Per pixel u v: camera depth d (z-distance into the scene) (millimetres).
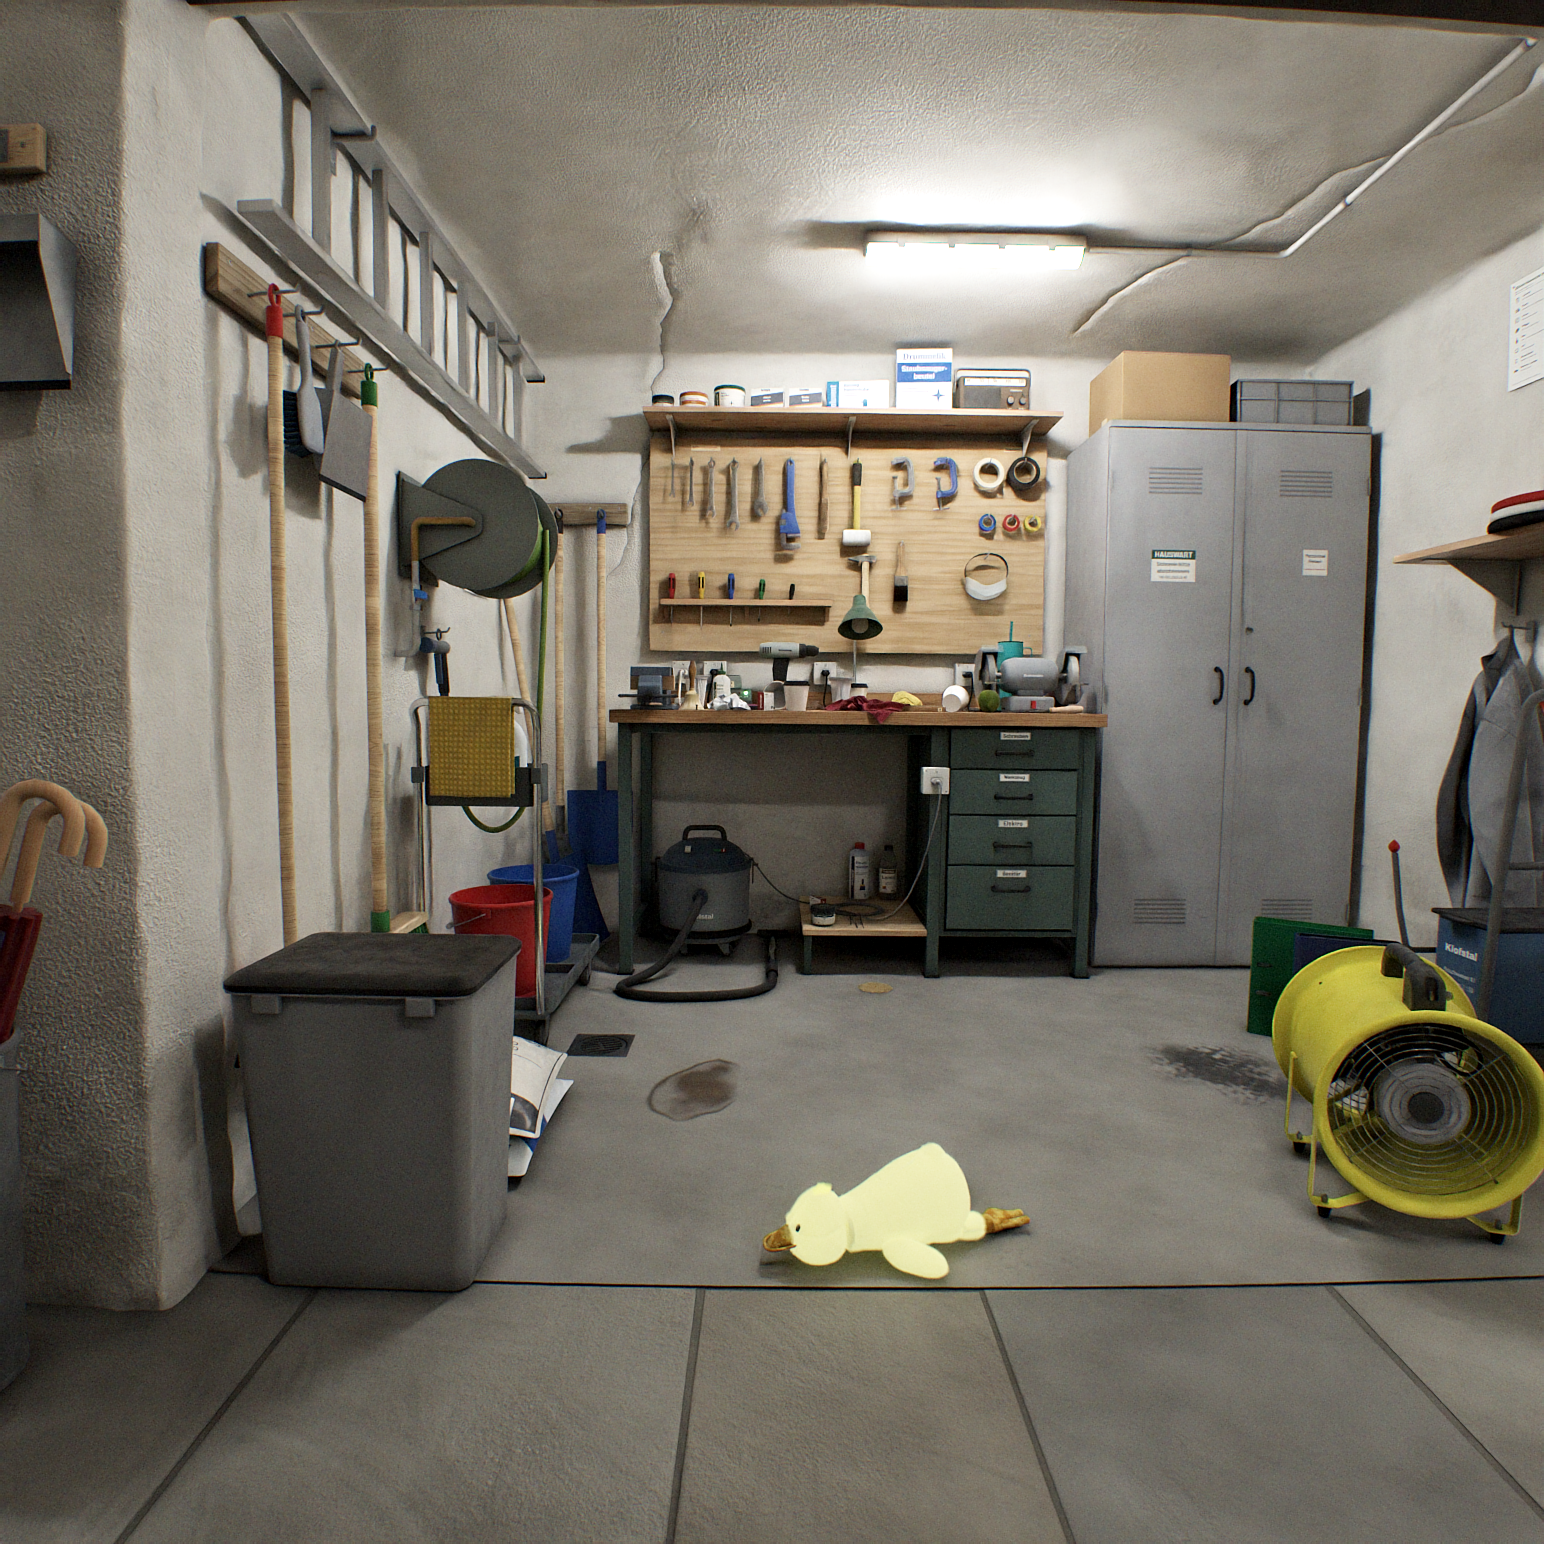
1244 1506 987
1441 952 2180
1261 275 2689
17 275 1171
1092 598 3169
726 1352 1246
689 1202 1633
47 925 1256
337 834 1972
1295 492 3006
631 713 2907
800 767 3543
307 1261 1356
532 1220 1566
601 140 2085
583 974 2871
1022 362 3416
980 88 1888
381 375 2163
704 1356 1237
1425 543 2796
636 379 3438
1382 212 2314
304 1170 1338
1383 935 2992
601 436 3452
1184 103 1913
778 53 1794
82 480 1210
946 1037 2470
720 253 2635
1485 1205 1430
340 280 1772
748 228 2488
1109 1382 1187
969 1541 950
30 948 1129
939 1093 2109
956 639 3465
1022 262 2516
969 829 2963
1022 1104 2050
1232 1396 1157
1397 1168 1585
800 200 2344
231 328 1549
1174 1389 1172
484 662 2968
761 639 3468
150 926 1281
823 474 3387
